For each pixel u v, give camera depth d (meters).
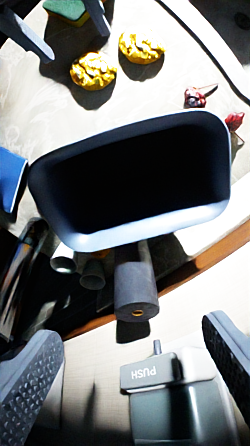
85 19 0.149
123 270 0.251
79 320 0.495
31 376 0.058
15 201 0.329
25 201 0.332
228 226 0.298
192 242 0.341
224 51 0.187
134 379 0.164
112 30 0.170
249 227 0.276
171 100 0.245
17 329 0.910
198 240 0.333
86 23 0.158
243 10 0.193
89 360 0.364
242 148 0.296
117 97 0.238
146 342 0.299
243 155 0.305
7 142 0.257
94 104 0.242
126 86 0.229
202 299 0.276
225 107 0.251
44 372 0.069
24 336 0.758
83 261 0.444
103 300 0.437
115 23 0.163
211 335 0.080
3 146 0.260
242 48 0.262
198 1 0.194
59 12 0.124
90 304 0.506
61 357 0.090
